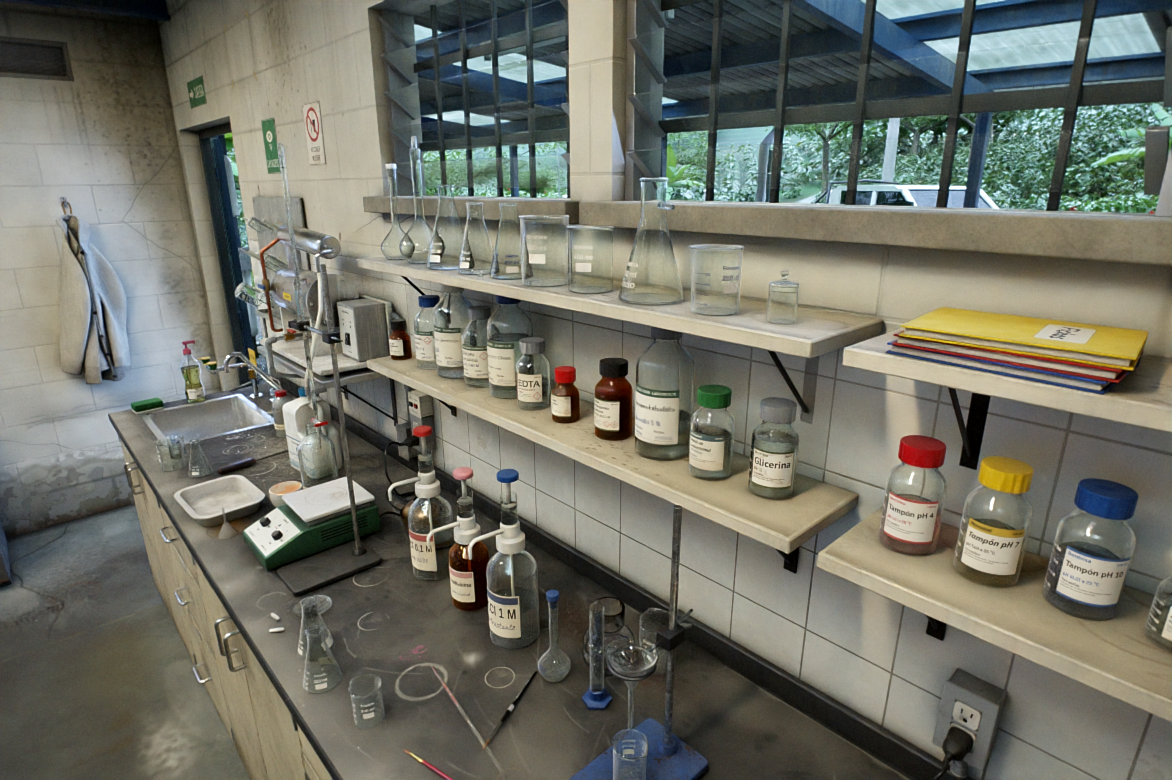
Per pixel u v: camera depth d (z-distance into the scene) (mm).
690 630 1304
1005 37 2860
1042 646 660
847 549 841
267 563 1529
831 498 978
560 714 1132
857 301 939
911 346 704
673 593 949
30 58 3136
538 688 1191
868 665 1042
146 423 2517
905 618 978
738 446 1144
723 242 1086
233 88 2708
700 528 1253
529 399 1352
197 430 2767
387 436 2253
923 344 698
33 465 3433
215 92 2896
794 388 978
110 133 3350
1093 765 825
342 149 2064
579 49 1232
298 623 1367
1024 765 891
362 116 1921
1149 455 719
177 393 3835
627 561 1436
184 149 3523
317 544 1605
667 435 1095
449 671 1233
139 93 3395
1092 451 759
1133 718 781
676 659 1264
